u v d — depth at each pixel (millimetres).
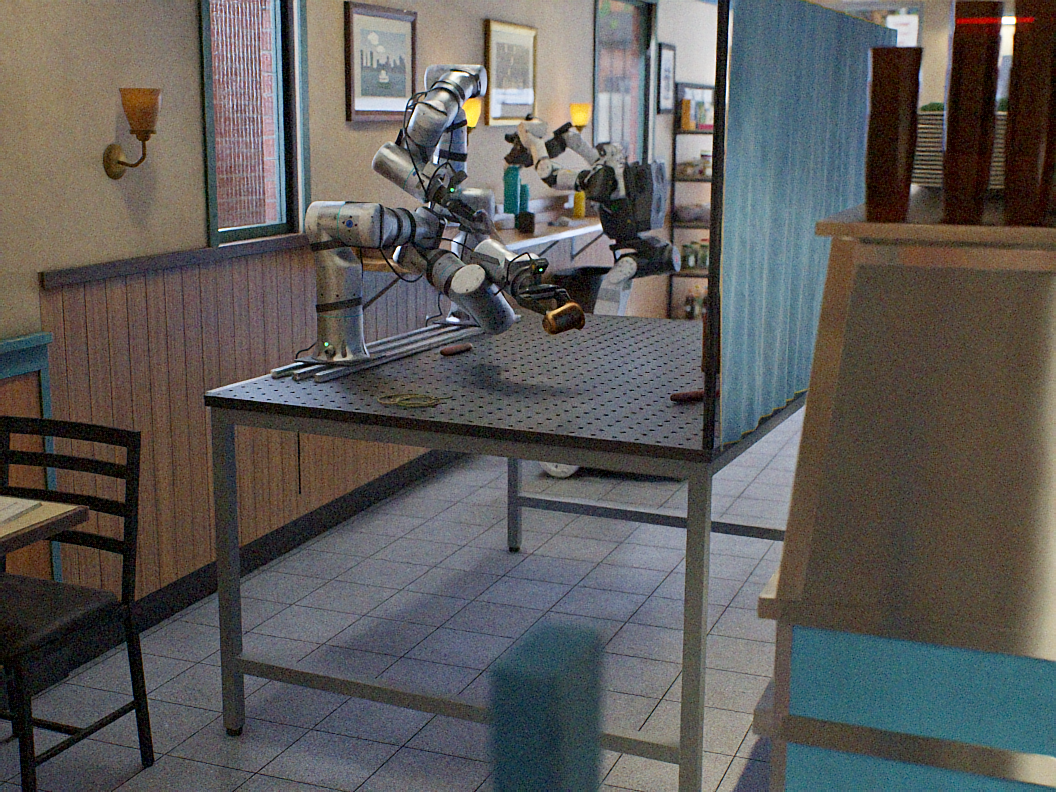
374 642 4225
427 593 4661
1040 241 1854
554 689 839
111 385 4057
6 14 3541
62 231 3804
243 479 4765
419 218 3962
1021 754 1985
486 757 3473
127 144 4035
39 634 3021
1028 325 1880
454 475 6192
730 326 2864
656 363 3884
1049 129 1889
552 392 3466
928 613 2003
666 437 2998
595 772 921
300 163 4952
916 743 2039
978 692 1995
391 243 3845
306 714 3715
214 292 4511
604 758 3473
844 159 3741
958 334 1915
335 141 5171
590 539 5269
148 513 4274
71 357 3881
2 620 3072
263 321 4804
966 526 1960
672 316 9886
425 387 3518
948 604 1990
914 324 1934
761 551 5139
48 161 3730
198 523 4532
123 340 4091
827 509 2029
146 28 4074
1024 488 1922
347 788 3308
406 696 3325
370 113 5363
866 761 2077
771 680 2241
